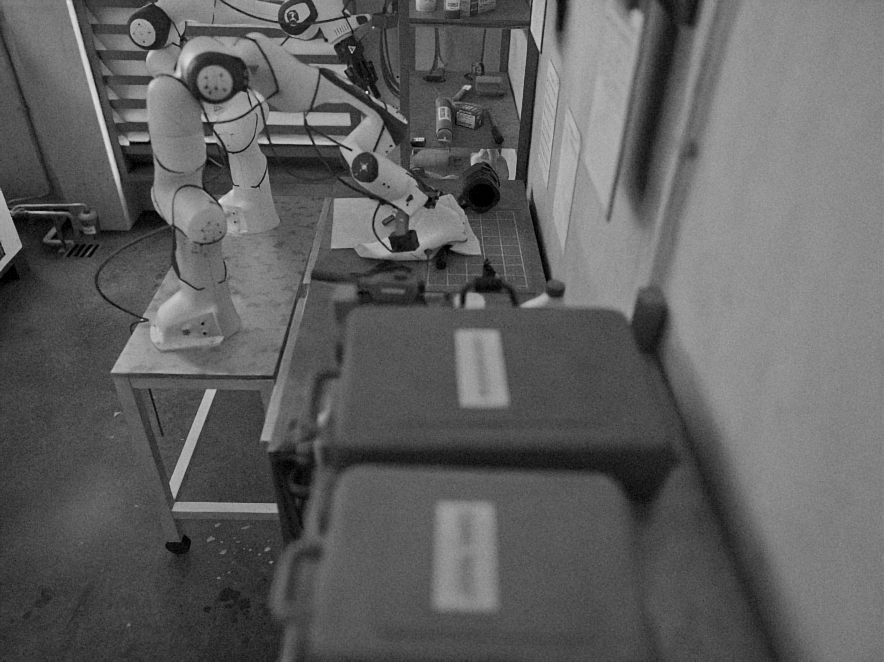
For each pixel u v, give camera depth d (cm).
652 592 70.5
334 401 91.3
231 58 144.3
